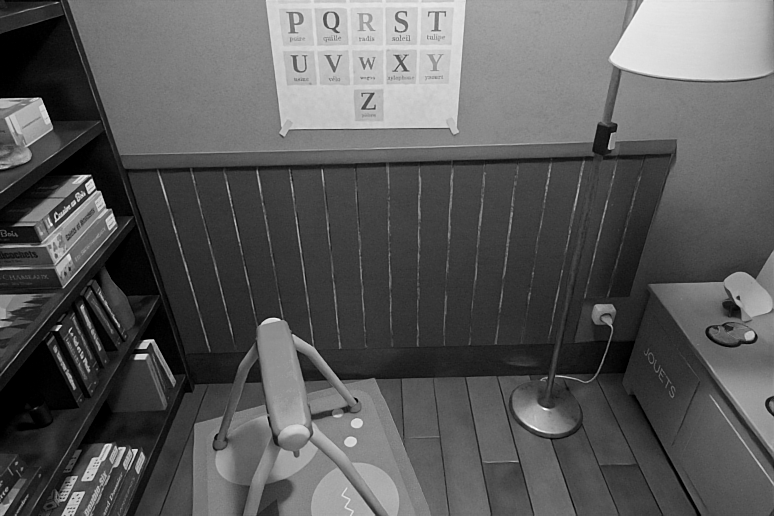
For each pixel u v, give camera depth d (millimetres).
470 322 1871
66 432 1268
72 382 1302
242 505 1584
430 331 1891
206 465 1704
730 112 1472
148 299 1705
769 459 1223
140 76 1397
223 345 1916
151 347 1697
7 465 1105
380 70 1394
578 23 1339
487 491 1615
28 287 1254
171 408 1795
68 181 1381
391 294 1798
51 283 1247
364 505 1573
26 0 1245
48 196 1307
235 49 1362
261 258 1708
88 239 1360
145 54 1367
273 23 1328
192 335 1887
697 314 1588
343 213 1620
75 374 1309
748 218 1661
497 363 1976
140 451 1587
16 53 1309
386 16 1322
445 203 1605
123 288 1708
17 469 1128
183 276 1743
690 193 1609
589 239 1683
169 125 1471
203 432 1813
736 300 1560
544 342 1928
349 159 1515
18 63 1322
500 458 1711
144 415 1772
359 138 1498
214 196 1582
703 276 1783
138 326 1592
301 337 1899
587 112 1465
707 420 1444
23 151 1150
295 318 1849
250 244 1678
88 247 1359
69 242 1291
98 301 1408
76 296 1269
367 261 1720
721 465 1392
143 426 1733
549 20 1334
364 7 1310
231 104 1440
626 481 1635
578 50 1375
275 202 1596
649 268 1762
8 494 1105
